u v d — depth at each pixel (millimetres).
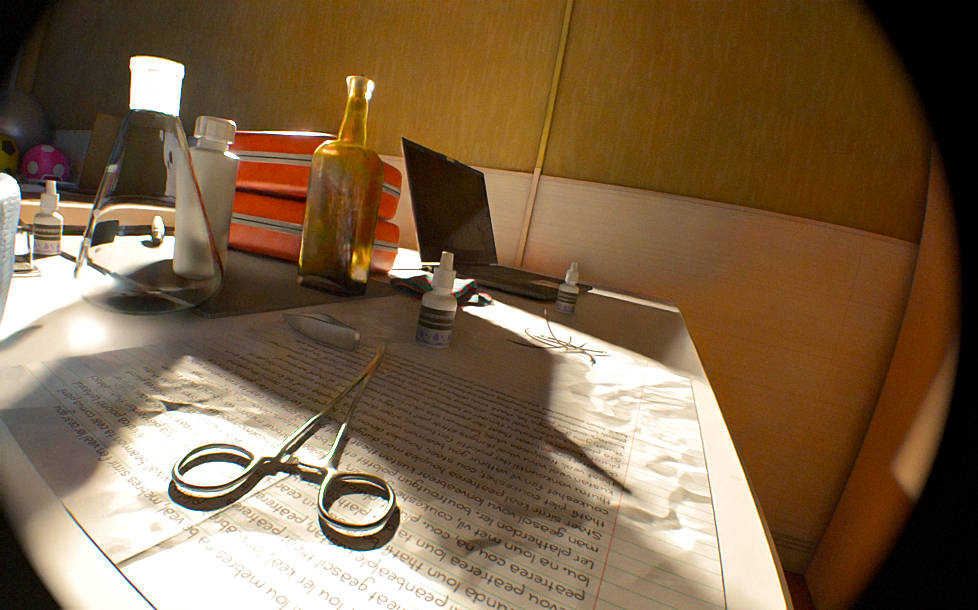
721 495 190
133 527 111
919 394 852
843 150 1062
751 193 1169
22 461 120
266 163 556
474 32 1445
